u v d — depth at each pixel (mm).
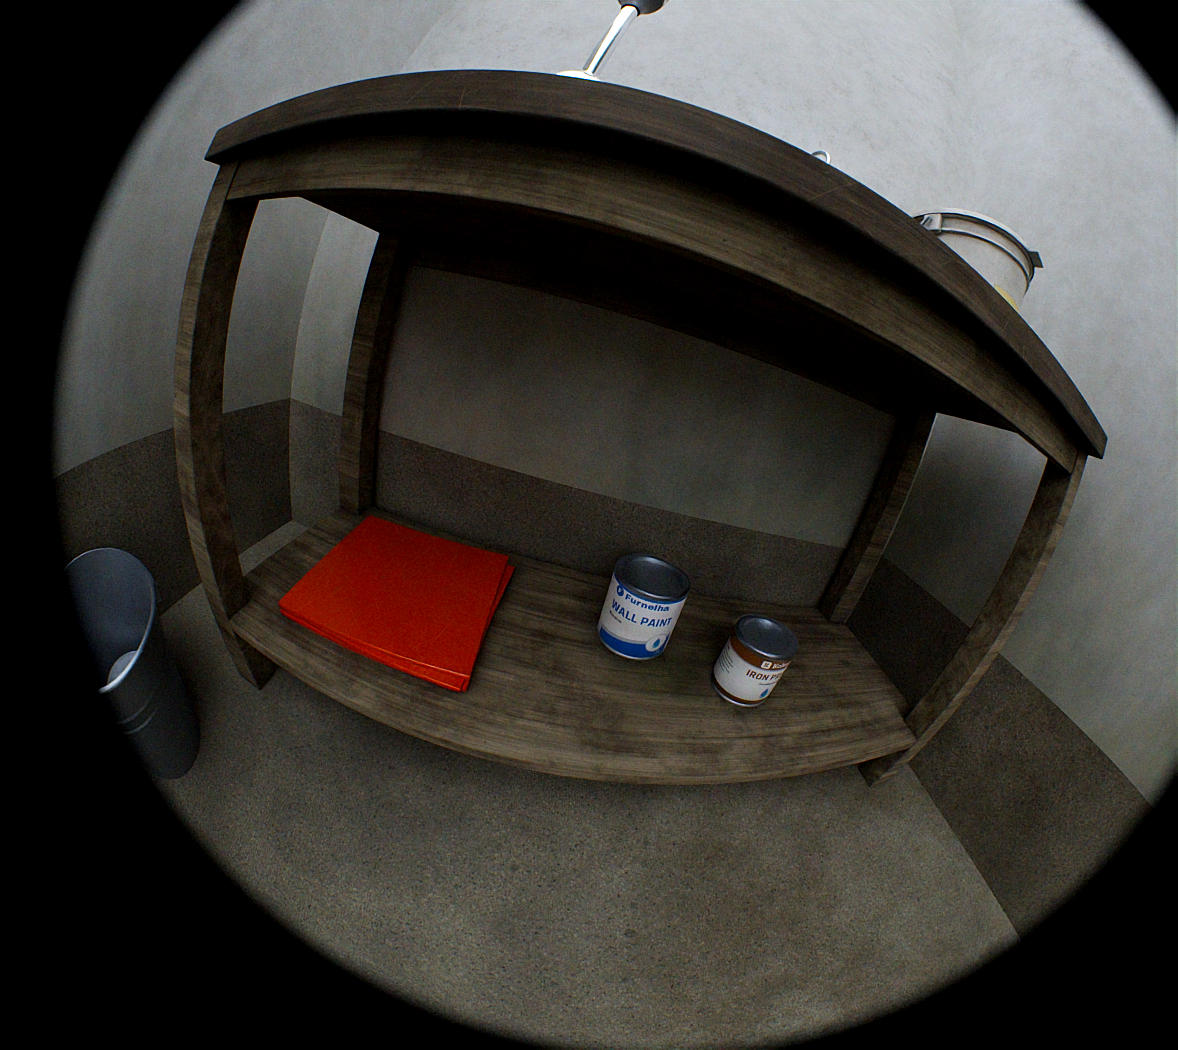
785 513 826
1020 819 183
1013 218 554
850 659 679
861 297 237
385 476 694
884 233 195
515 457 723
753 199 207
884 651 764
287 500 652
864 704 535
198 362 173
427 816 265
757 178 181
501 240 480
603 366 702
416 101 137
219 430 228
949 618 616
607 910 211
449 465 709
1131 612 201
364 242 565
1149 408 234
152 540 183
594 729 397
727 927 193
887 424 807
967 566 618
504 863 244
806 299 237
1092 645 259
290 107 104
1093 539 331
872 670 647
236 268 191
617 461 750
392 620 407
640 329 693
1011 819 201
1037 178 437
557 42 495
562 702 426
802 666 634
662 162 191
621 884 259
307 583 370
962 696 416
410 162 175
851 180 184
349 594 404
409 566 532
